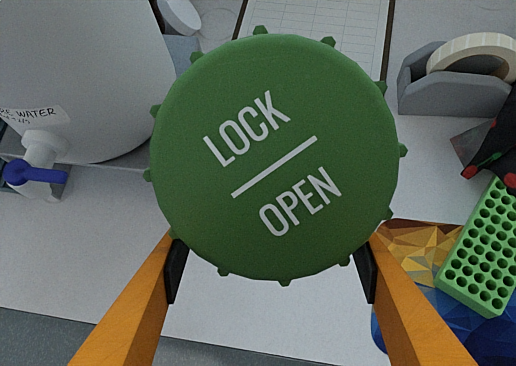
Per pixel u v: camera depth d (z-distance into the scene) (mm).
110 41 325
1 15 259
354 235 128
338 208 126
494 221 493
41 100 331
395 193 532
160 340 1344
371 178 125
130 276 516
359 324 474
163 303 132
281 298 492
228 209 127
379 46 620
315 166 124
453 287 453
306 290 493
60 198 565
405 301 114
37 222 555
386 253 136
